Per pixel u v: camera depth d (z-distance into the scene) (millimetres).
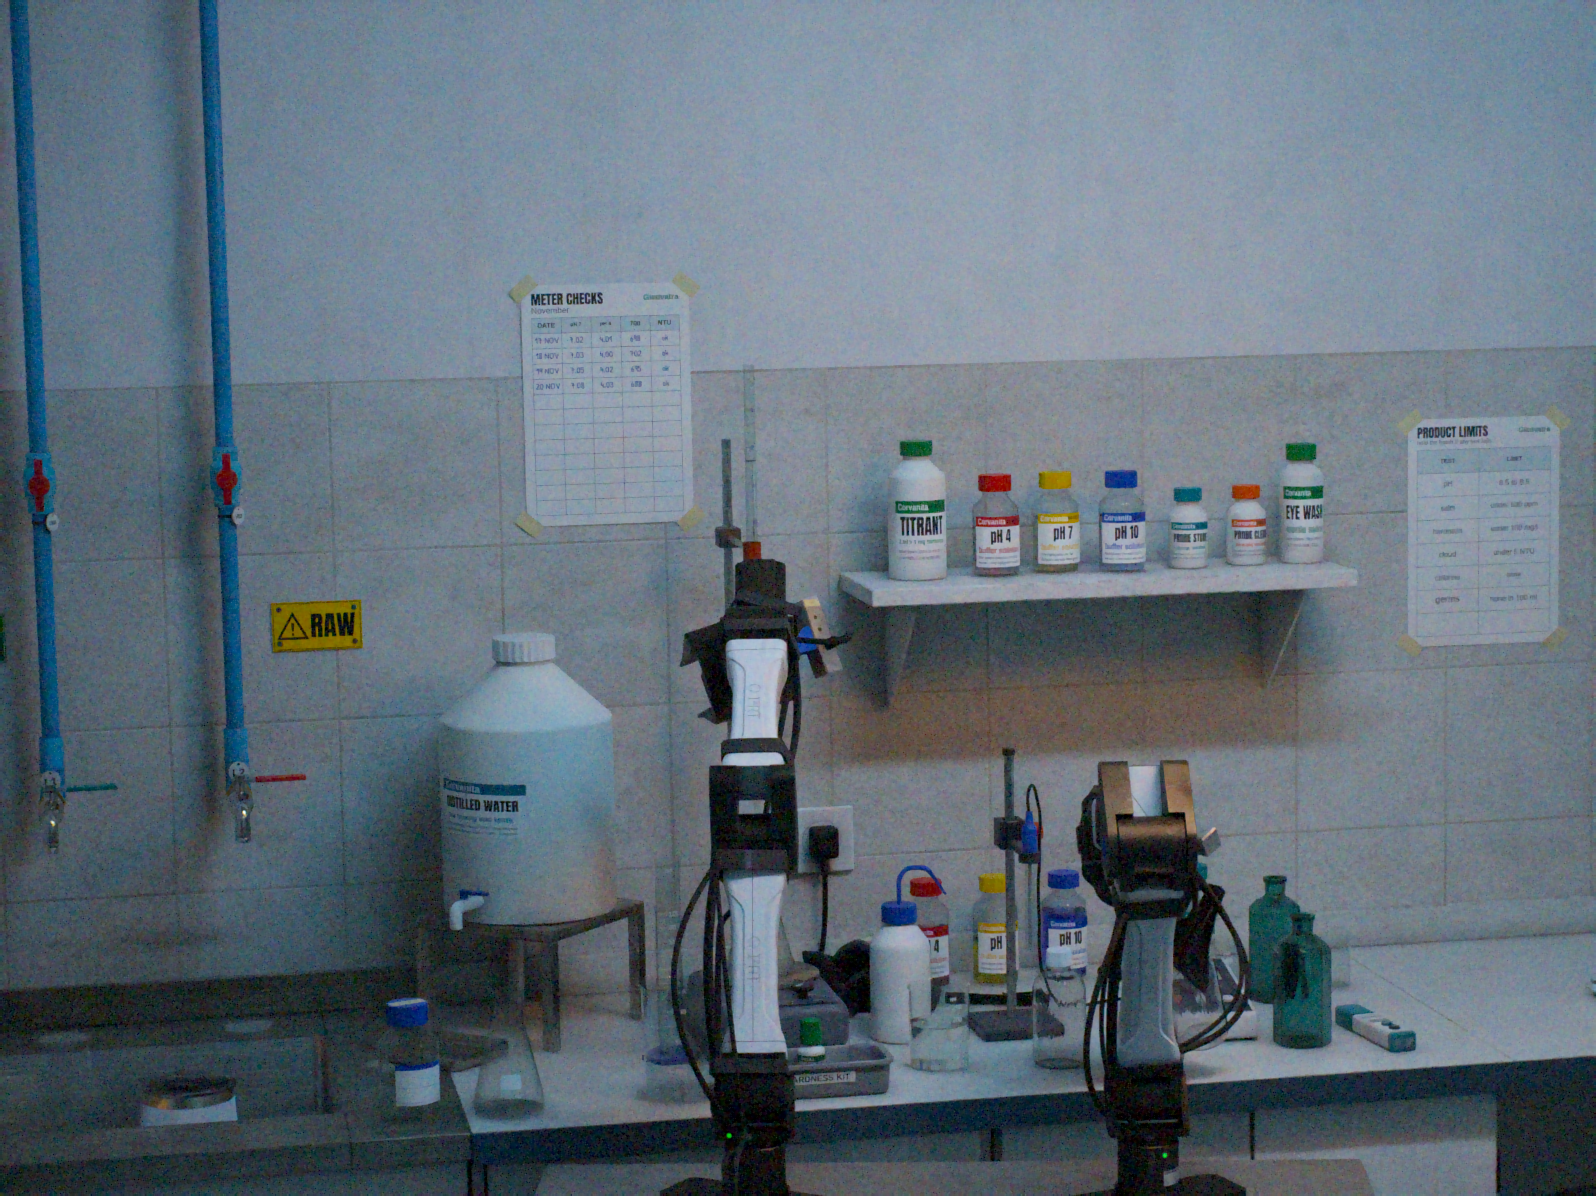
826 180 4356
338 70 4226
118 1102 4185
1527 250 4544
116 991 4284
